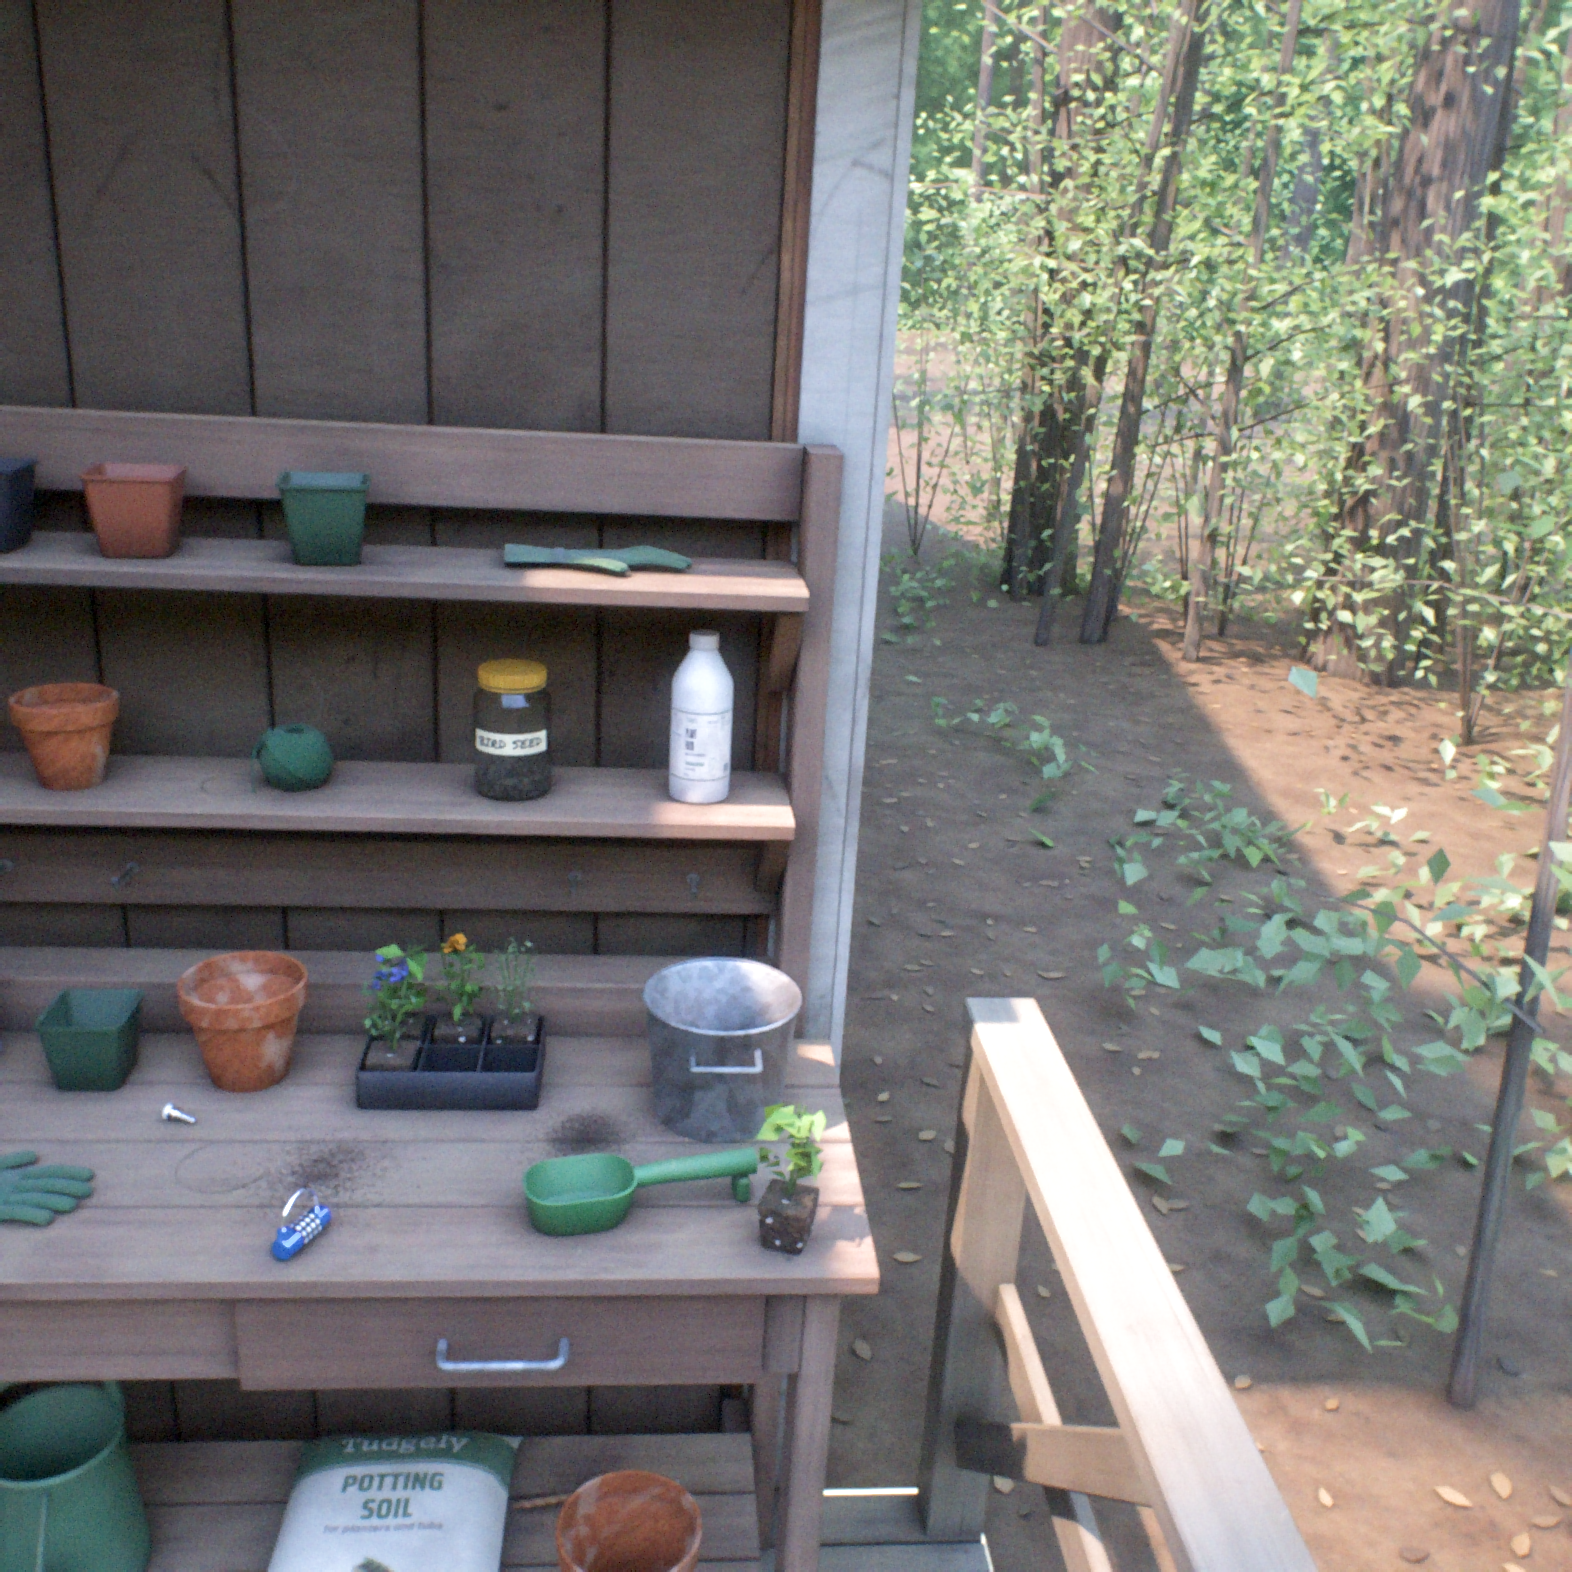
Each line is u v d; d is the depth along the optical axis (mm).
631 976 1903
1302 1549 1190
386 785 1765
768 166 1677
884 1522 2272
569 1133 1685
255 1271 1433
